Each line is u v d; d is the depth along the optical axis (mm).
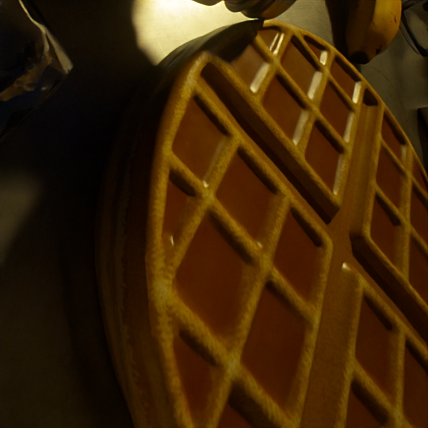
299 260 111
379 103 179
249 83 131
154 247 85
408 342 122
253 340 92
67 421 93
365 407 103
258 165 115
